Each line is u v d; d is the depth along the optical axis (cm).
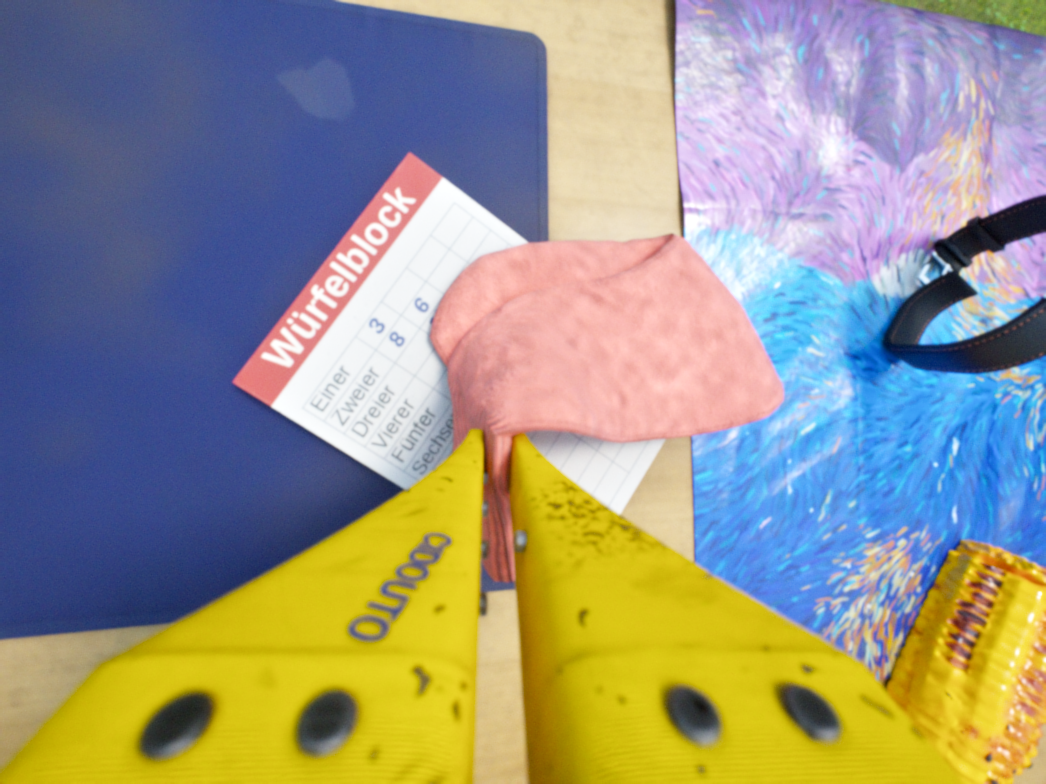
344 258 14.7
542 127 16.9
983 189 21.5
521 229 16.7
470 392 12.0
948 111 20.9
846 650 19.5
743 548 18.6
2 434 13.4
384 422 14.8
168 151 14.4
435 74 16.1
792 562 19.1
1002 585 19.0
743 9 18.4
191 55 14.5
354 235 14.7
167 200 14.3
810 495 19.3
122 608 13.9
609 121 17.8
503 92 16.6
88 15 14.0
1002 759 17.5
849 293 19.8
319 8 15.4
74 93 13.9
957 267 20.6
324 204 15.3
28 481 13.5
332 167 15.4
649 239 17.6
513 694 16.7
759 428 18.9
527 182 16.8
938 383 20.8
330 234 15.3
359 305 14.7
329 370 14.5
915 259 20.6
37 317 13.6
